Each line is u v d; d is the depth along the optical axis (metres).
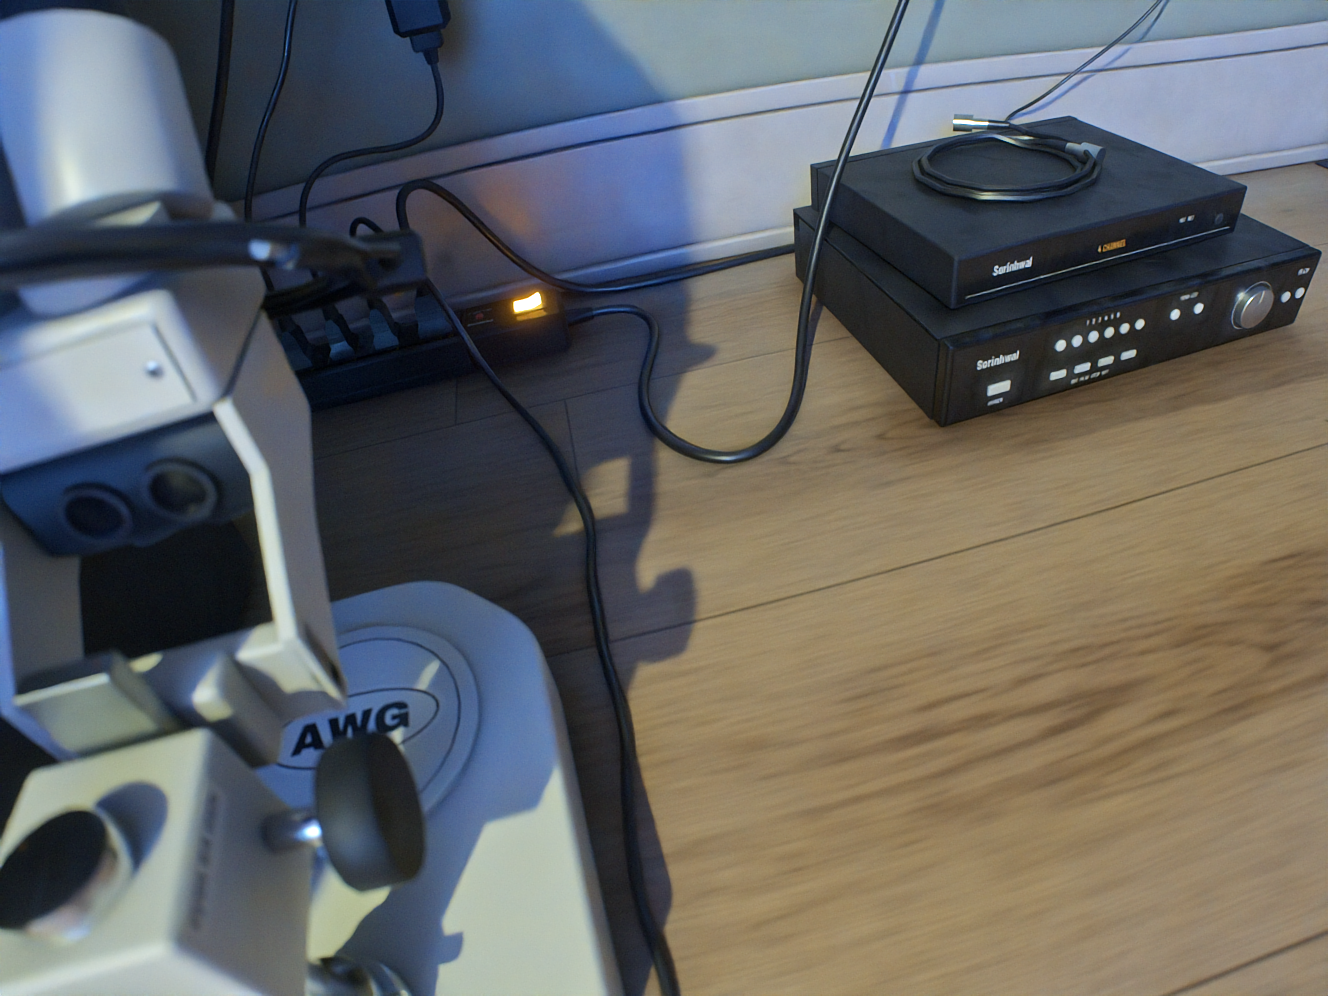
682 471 0.485
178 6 0.495
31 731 0.178
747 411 0.523
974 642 0.364
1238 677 0.326
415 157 0.599
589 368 0.587
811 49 0.618
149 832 0.142
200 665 0.176
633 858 0.300
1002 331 0.446
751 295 0.643
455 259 0.656
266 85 0.544
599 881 0.299
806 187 0.683
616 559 0.435
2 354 0.153
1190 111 0.705
